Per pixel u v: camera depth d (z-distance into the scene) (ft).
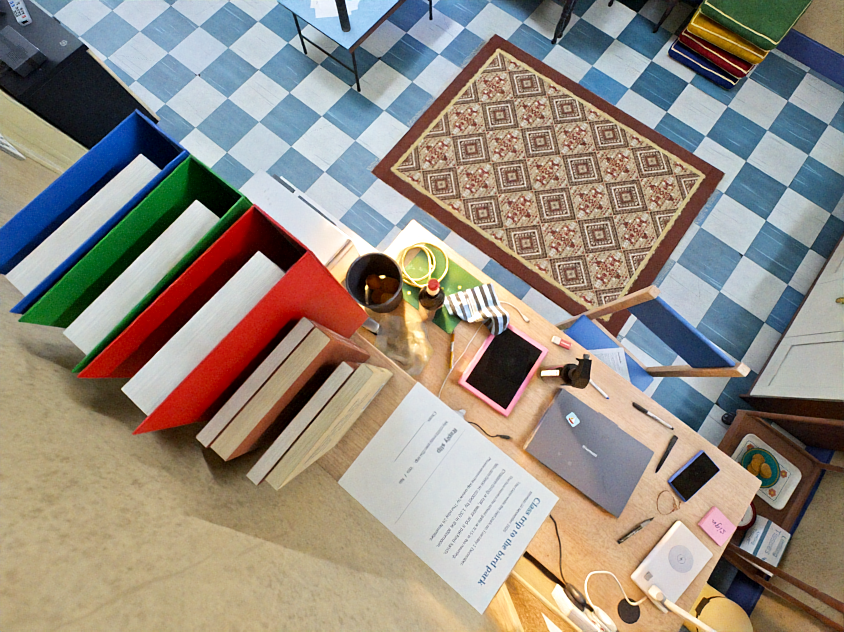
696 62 6.753
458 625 1.306
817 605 4.169
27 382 0.865
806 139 6.597
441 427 1.680
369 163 6.487
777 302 5.931
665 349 5.763
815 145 6.570
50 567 0.576
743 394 5.540
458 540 1.577
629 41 7.073
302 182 6.404
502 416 3.174
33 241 0.945
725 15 5.983
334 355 1.145
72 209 0.972
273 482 0.989
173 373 0.823
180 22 7.170
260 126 6.653
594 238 6.165
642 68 6.935
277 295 0.876
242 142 6.580
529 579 2.497
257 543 0.946
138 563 0.681
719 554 2.940
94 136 5.791
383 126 6.654
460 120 6.672
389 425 1.682
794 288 5.983
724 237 6.180
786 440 5.028
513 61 6.957
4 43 4.784
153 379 0.820
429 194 6.337
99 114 5.655
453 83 6.841
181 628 0.636
